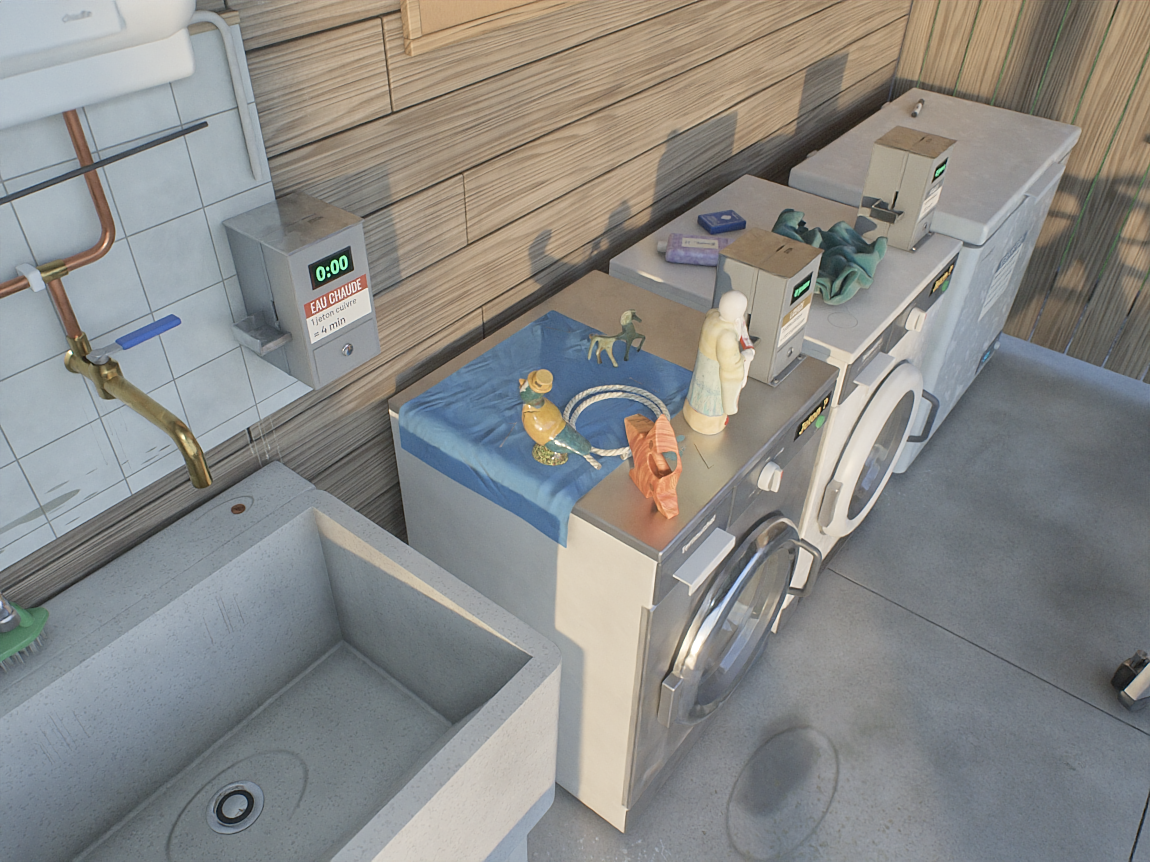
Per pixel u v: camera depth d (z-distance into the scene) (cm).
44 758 114.3
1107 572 242.9
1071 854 183.0
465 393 156.1
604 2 164.5
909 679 215.0
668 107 197.1
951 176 236.0
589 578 142.8
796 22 229.9
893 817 188.3
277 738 140.6
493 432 148.1
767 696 210.5
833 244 191.8
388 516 176.5
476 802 111.4
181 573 124.6
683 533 132.0
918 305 194.5
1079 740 203.2
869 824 187.0
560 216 181.2
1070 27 264.6
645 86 186.7
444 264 159.0
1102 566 244.5
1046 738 203.4
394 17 128.4
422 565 126.7
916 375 204.7
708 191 228.7
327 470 156.9
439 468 152.3
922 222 198.5
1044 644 223.8
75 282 106.2
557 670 114.5
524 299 183.2
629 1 170.3
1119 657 221.2
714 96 211.4
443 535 166.5
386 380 159.4
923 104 274.9
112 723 121.0
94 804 124.3
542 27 154.0
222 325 125.4
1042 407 299.4
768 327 153.6
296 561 137.6
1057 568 243.6
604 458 143.6
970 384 308.7
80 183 101.9
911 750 200.4
